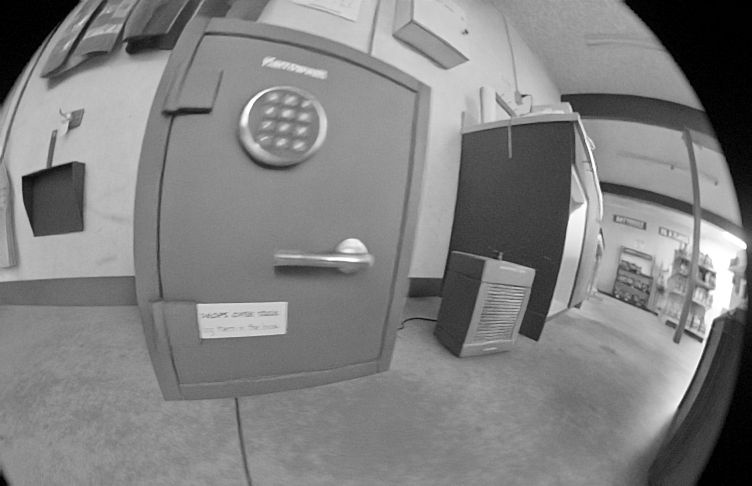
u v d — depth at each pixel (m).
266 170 0.250
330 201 0.301
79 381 0.196
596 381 0.397
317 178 0.282
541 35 0.769
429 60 0.706
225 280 0.267
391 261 0.379
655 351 0.545
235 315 0.285
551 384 0.413
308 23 0.458
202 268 0.248
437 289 1.120
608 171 2.416
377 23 0.525
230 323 0.284
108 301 0.468
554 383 0.416
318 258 0.259
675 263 1.344
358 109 0.272
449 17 0.509
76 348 0.257
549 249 0.628
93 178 0.343
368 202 0.327
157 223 0.206
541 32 0.730
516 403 0.359
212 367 0.287
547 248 0.635
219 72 0.165
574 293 0.841
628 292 3.412
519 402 0.361
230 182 0.234
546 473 0.189
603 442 0.198
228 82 0.184
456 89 0.821
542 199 0.628
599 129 1.581
